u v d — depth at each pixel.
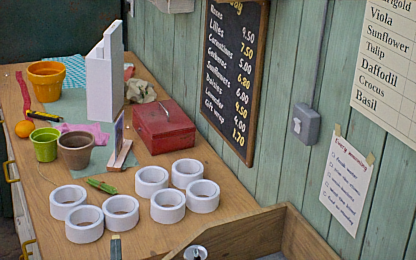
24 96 2.166
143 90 2.232
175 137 1.891
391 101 1.121
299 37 1.393
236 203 1.686
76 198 1.618
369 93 1.178
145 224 1.561
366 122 1.202
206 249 1.423
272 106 1.555
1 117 2.332
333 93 1.294
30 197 1.621
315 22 1.324
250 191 1.744
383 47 1.123
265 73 1.568
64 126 1.973
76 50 2.615
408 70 1.069
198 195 1.704
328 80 1.305
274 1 1.478
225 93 1.777
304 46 1.378
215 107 1.860
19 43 2.472
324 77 1.318
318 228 1.422
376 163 1.189
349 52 1.224
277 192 1.593
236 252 1.483
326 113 1.329
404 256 1.154
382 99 1.144
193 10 1.954
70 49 2.599
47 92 2.105
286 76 1.470
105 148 1.889
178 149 1.917
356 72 1.208
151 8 2.372
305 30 1.365
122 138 1.860
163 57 2.309
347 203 1.295
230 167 1.856
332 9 1.262
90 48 2.645
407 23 1.056
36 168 1.751
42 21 2.483
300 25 1.386
